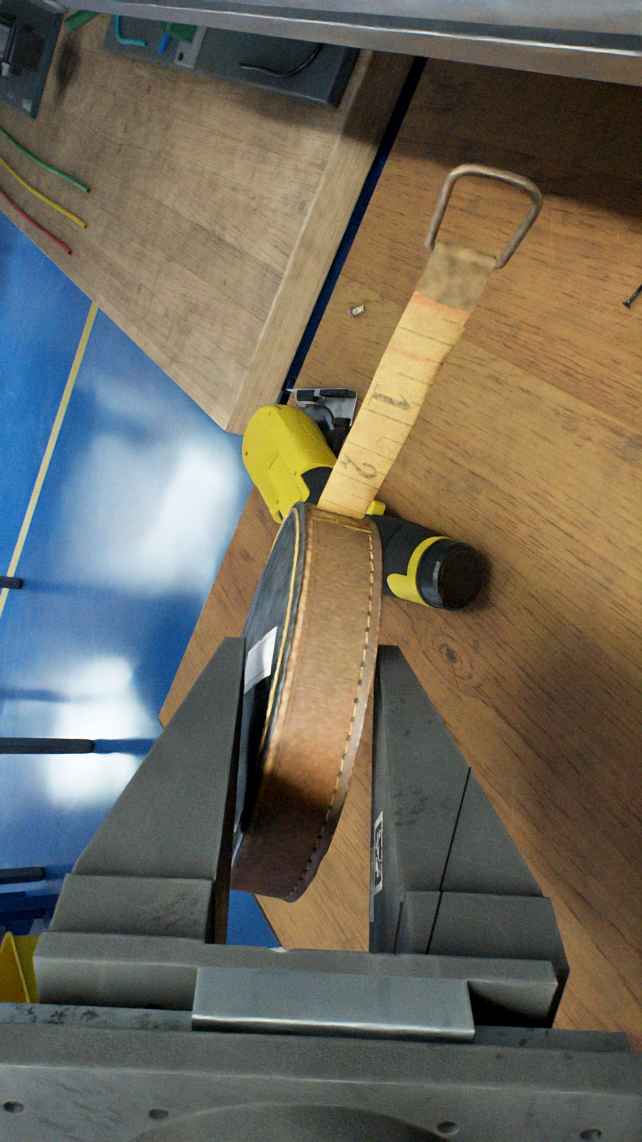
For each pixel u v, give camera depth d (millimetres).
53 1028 122
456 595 487
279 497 609
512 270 522
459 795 173
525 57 180
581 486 464
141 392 3103
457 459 540
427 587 482
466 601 491
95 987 134
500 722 488
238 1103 121
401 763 180
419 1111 121
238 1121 119
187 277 871
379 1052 121
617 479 447
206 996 127
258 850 208
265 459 629
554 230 500
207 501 2628
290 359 770
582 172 489
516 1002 134
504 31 176
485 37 180
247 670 227
